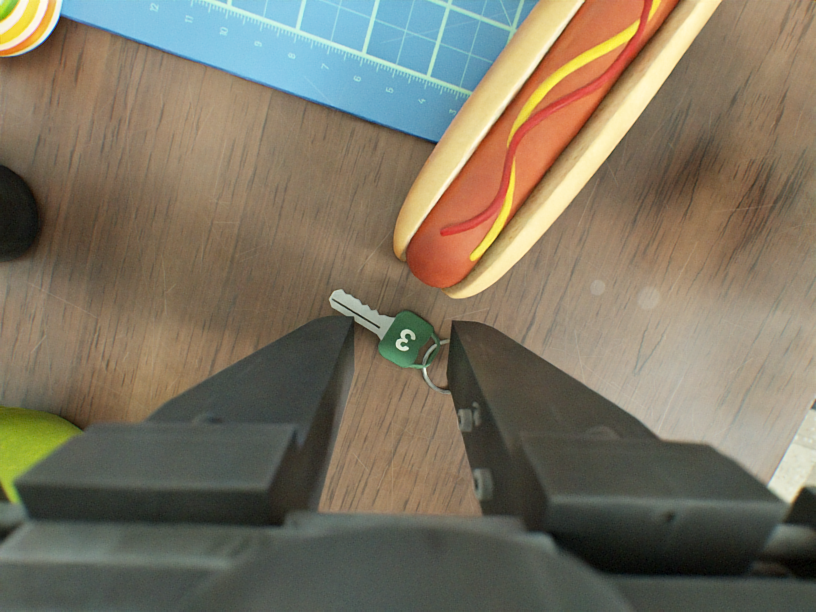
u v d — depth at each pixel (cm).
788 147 12.9
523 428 6.6
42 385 13.5
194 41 11.5
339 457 14.4
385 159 12.5
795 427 14.8
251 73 11.7
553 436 5.4
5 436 10.4
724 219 13.2
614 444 5.3
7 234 11.5
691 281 13.6
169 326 13.3
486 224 9.8
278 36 11.5
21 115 12.0
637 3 8.9
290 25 11.5
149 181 12.4
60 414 13.7
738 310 13.8
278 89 12.0
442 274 10.1
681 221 13.2
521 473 5.3
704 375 14.3
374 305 13.4
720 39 12.2
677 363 14.1
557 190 9.6
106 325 13.2
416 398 14.1
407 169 12.6
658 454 5.1
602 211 13.1
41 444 10.9
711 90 12.5
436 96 12.0
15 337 13.2
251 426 5.3
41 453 10.7
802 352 14.2
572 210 13.0
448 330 13.6
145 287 13.0
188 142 12.3
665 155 12.8
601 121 9.7
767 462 15.0
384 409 14.1
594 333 13.8
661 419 14.5
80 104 12.0
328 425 8.2
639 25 9.0
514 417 6.9
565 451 5.1
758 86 12.5
